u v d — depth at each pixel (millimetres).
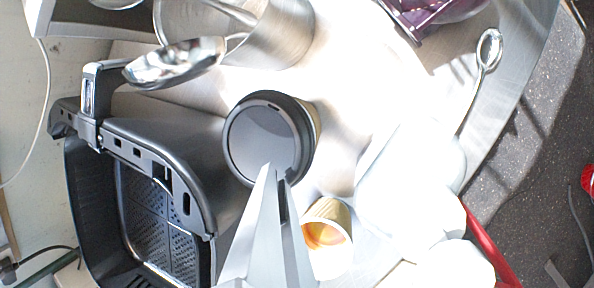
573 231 825
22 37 150
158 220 322
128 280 311
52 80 236
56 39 210
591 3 543
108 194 315
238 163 165
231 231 223
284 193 137
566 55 710
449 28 203
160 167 161
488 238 594
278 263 85
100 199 296
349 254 211
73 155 240
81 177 258
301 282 92
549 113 807
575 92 725
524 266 961
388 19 217
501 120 204
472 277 53
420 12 165
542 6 161
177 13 162
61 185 340
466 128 217
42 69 209
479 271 52
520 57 185
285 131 151
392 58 224
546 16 162
